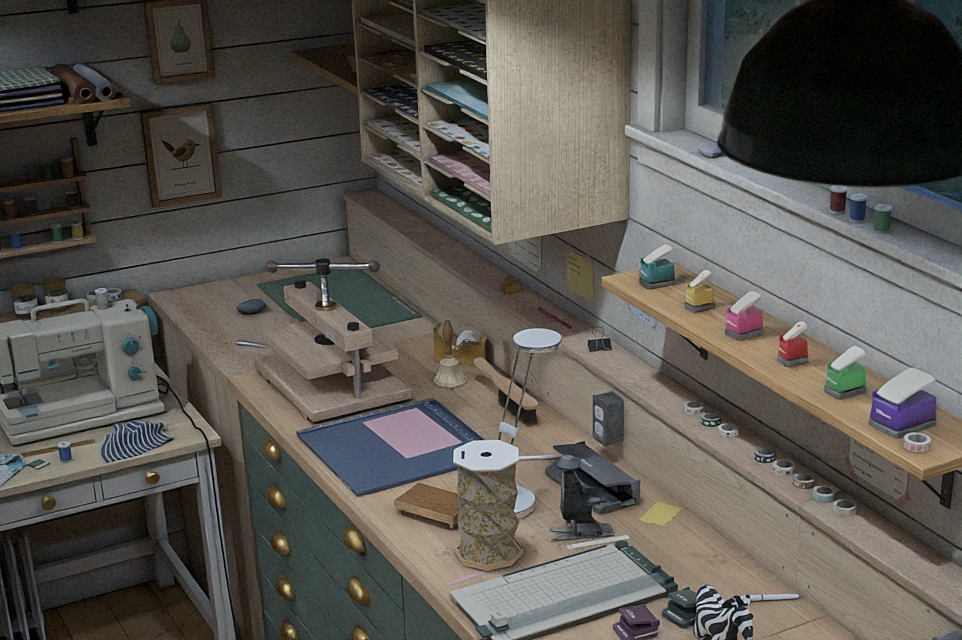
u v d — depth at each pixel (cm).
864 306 282.6
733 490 315.3
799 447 310.2
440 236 425.9
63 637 447.0
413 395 380.9
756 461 310.9
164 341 442.0
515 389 370.1
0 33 392.4
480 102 330.0
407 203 446.8
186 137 426.6
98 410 397.3
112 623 453.5
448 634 306.8
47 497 376.7
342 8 436.8
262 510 398.4
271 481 385.8
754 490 308.7
